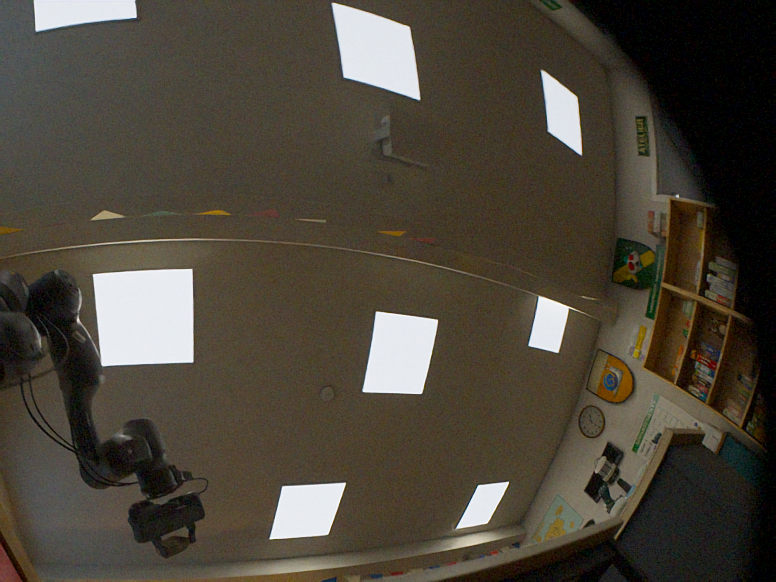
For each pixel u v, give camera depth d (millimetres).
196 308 1967
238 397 2240
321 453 2406
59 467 2624
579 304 1244
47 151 1529
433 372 1974
